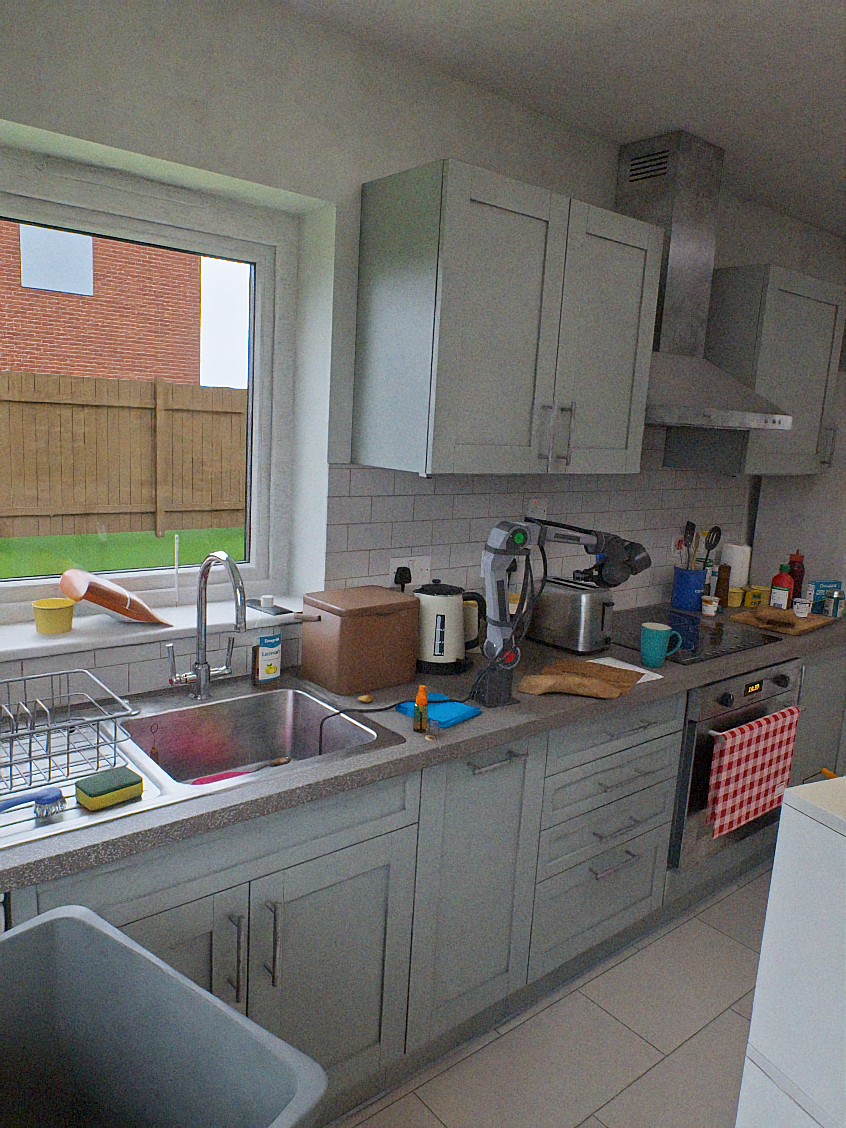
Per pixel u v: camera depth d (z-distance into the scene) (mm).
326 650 1971
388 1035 1793
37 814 1310
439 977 1881
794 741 2620
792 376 2918
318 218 2071
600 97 2242
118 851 1267
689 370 2534
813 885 999
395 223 1944
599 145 2558
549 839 2047
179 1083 1025
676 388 2372
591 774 2114
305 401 2180
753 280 2733
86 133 1626
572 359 2152
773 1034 1060
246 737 1914
